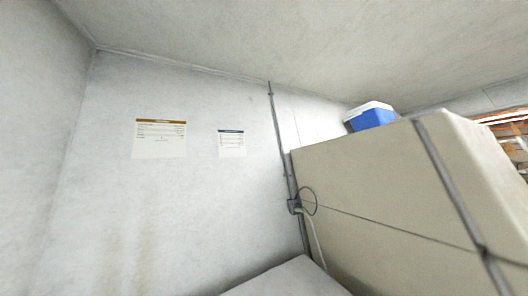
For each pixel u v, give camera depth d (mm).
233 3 543
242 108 899
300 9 586
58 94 476
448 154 307
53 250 423
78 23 550
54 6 475
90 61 615
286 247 733
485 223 268
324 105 1327
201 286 541
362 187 482
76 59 548
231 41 704
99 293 434
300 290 468
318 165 671
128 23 580
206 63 833
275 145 919
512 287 247
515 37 849
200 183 655
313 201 713
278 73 984
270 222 739
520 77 1328
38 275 399
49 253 418
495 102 1447
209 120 775
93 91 591
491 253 288
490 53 976
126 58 691
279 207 789
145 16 560
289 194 845
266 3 553
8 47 359
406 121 369
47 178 434
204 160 695
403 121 375
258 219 717
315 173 692
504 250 252
